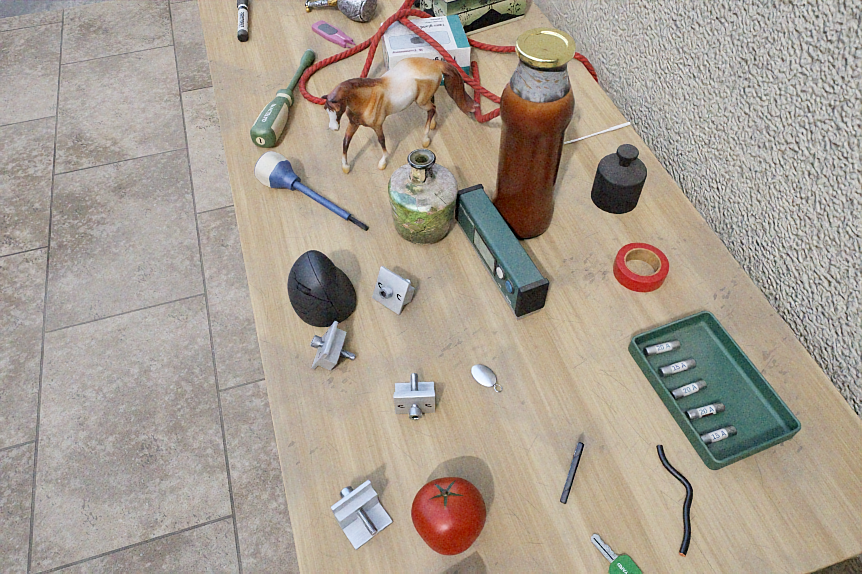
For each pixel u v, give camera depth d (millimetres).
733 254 834
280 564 1275
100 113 2143
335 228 804
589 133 909
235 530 1316
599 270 759
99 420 1468
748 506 590
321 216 817
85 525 1326
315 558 567
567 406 653
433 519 532
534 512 589
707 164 840
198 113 2137
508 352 693
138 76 2266
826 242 681
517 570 559
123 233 1816
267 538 1306
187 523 1326
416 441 632
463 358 689
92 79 2258
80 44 2391
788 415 626
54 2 2574
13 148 2041
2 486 1378
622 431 636
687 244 782
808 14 632
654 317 718
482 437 634
